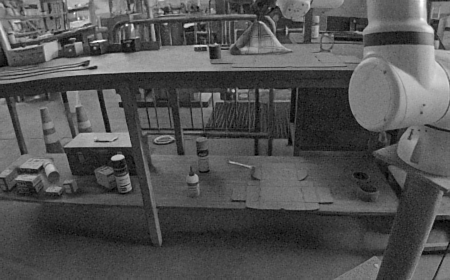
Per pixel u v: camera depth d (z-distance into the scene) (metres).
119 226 1.675
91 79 1.110
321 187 1.564
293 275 1.346
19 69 1.434
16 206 1.846
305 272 1.359
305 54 1.298
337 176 1.656
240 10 3.322
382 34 0.582
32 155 2.009
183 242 1.551
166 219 1.718
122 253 1.492
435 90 0.593
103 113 2.443
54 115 3.460
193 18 1.857
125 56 1.432
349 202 1.444
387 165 1.914
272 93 2.039
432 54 0.576
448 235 1.502
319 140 2.112
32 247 1.514
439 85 0.596
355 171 1.698
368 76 0.629
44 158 1.895
